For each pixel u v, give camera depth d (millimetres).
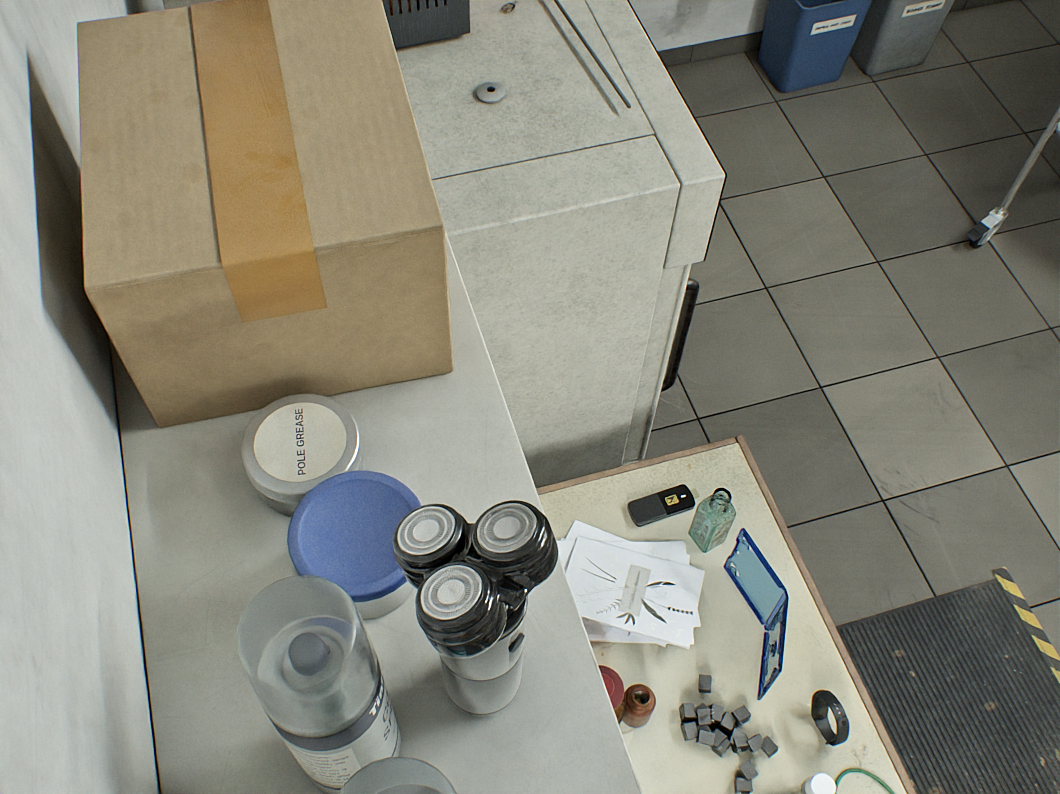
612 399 1505
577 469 1658
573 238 1174
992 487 2479
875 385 2633
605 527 1432
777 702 1305
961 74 3279
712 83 3239
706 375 2641
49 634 422
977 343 2710
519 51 1269
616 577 1369
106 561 540
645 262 1252
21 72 623
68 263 623
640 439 1703
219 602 585
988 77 3274
